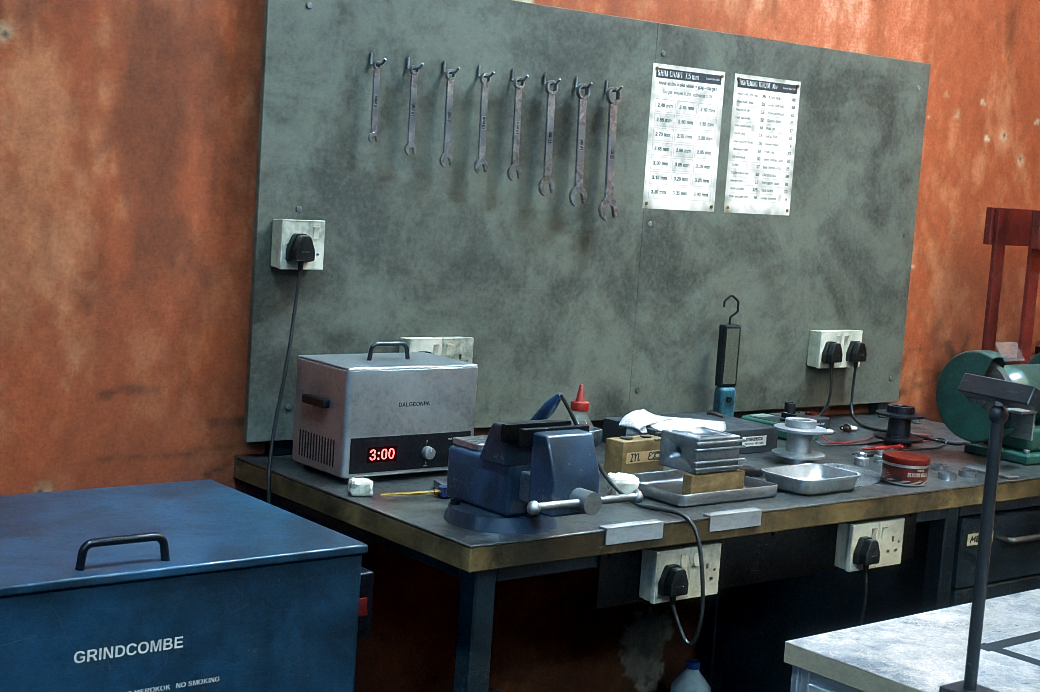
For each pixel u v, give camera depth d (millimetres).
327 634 2259
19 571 2014
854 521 2856
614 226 3226
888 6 3733
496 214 3033
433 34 2888
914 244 3912
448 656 3158
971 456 3327
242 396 2788
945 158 3944
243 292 2762
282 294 2762
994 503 2189
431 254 2950
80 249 2566
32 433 2556
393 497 2537
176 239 2669
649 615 3500
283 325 2771
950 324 4047
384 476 2698
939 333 4023
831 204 3634
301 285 2783
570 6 3134
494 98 2993
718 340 3389
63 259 2550
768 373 3576
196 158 2673
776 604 3456
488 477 2374
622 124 3203
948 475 3026
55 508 2365
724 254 3437
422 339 2916
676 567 2524
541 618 3300
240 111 2712
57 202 2531
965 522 3088
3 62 2448
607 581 2506
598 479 2307
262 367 2756
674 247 3340
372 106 2796
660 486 2761
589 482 2297
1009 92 4073
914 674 2314
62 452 2592
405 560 3059
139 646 2074
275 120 2708
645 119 3241
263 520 2379
